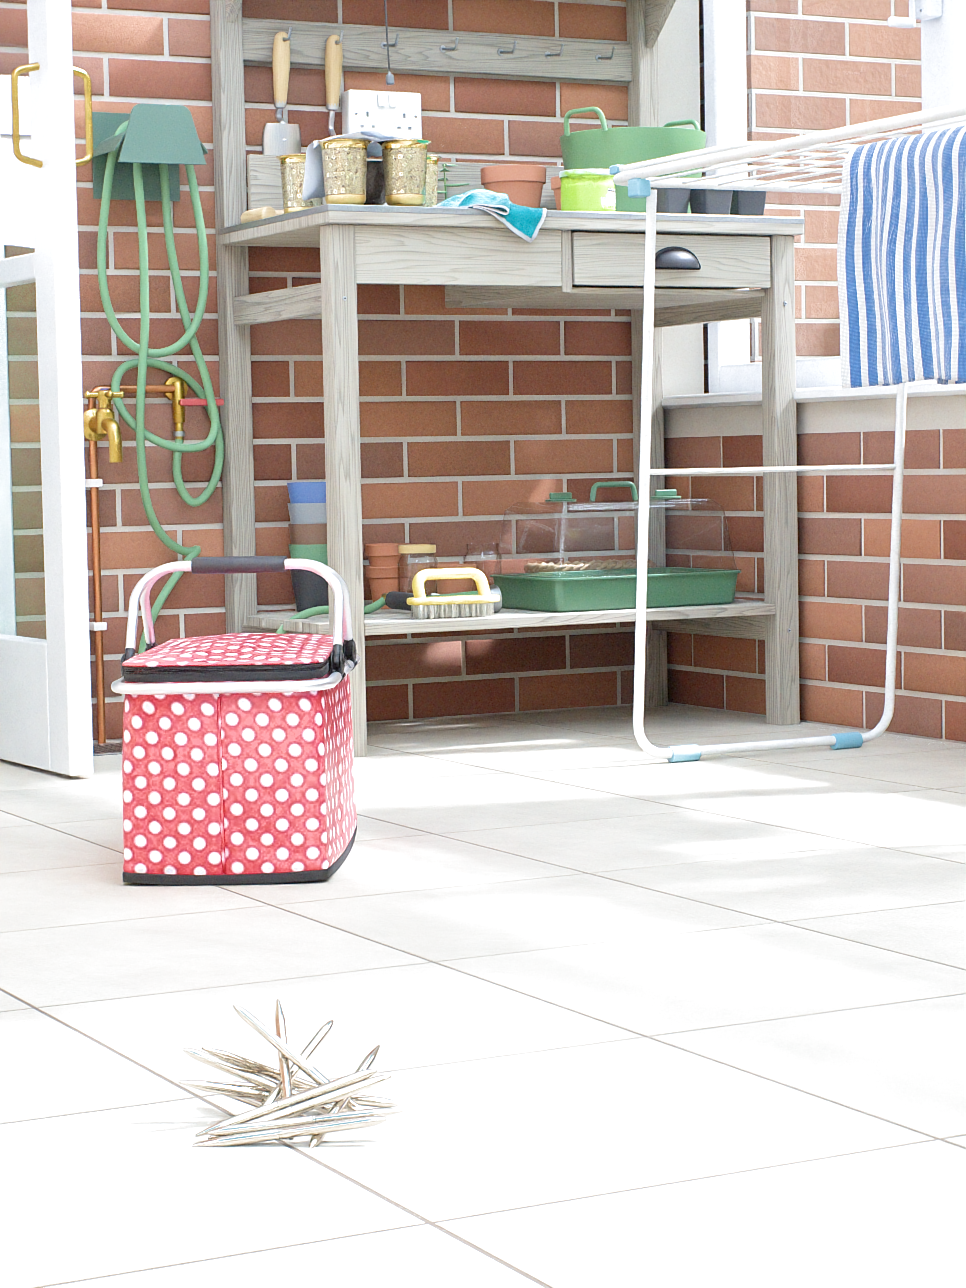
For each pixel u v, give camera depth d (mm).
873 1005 2363
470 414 5054
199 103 4779
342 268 4371
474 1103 2028
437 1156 1876
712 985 2463
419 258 4440
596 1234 1680
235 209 4763
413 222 4409
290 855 3097
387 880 3118
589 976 2517
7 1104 2054
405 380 4994
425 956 2634
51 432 4165
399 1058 2186
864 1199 1747
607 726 4853
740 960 2582
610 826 3537
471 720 5014
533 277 4540
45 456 4192
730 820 3572
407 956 2636
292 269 4873
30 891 3088
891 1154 1858
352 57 4877
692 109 5250
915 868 3130
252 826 3090
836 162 3974
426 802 3823
